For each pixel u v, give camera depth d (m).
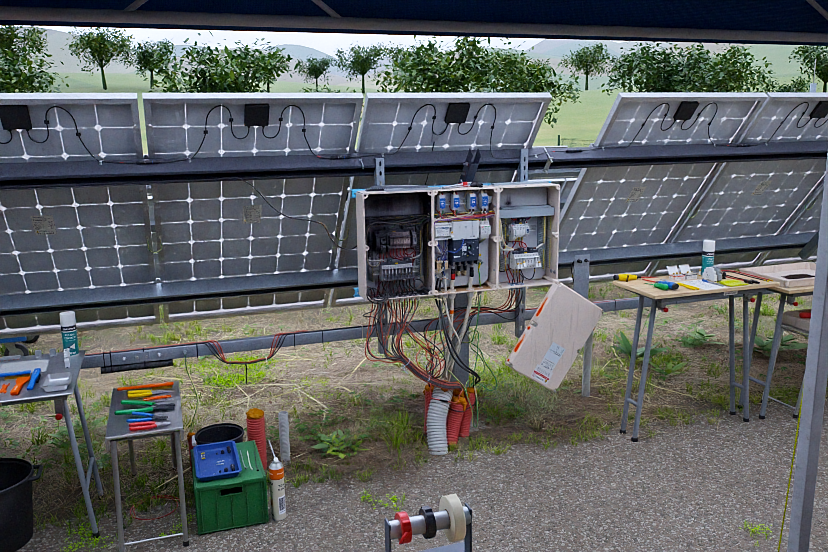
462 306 4.155
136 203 3.709
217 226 3.983
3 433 4.250
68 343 3.352
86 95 3.152
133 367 3.592
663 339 5.881
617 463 3.789
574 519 3.267
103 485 3.481
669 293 3.784
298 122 3.585
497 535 3.149
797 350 5.489
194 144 3.522
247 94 3.370
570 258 4.935
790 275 4.383
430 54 49.801
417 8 1.504
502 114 3.901
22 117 3.144
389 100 3.579
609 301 4.432
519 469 3.737
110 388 4.890
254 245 4.176
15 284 3.920
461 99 3.695
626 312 6.703
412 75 48.309
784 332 5.598
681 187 4.825
